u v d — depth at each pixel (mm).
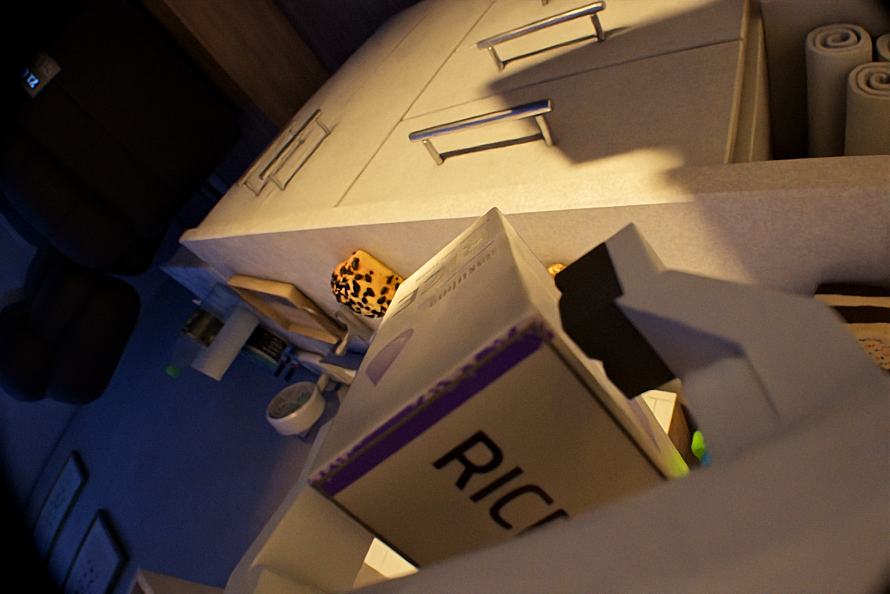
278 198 638
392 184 471
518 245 110
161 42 1049
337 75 965
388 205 421
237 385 1516
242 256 681
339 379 1137
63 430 2221
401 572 433
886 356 221
